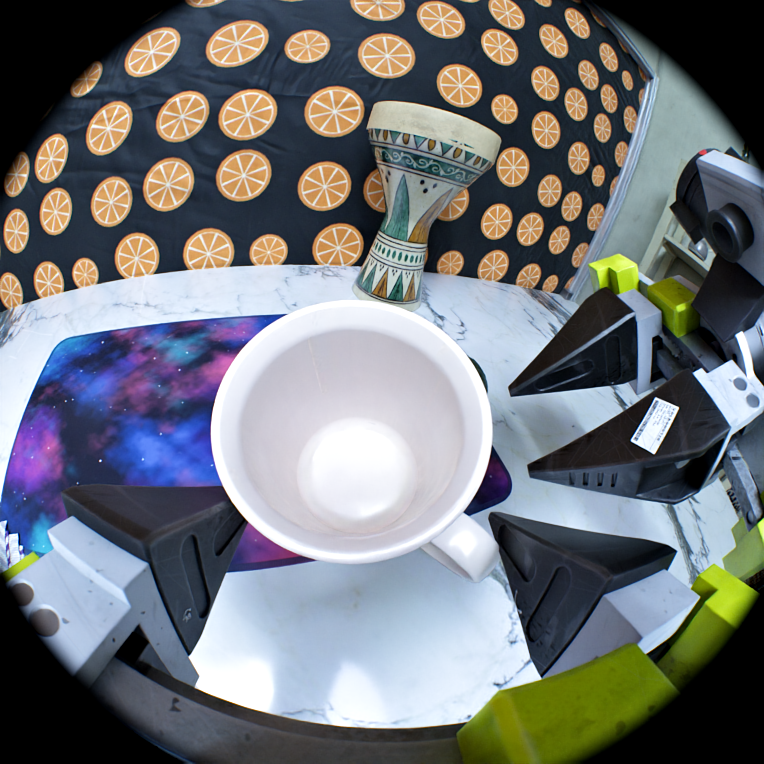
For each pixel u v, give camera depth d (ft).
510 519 0.269
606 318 0.304
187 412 0.739
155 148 0.772
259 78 0.741
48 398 0.550
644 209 3.335
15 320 0.665
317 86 0.871
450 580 0.598
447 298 1.668
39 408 0.508
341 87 0.908
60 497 0.395
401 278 1.312
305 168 1.184
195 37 0.407
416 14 0.611
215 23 0.388
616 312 0.294
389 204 1.142
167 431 0.676
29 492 0.332
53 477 0.414
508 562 0.234
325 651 0.422
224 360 0.919
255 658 0.367
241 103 0.810
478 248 1.879
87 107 0.356
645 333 0.282
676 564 0.640
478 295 1.833
